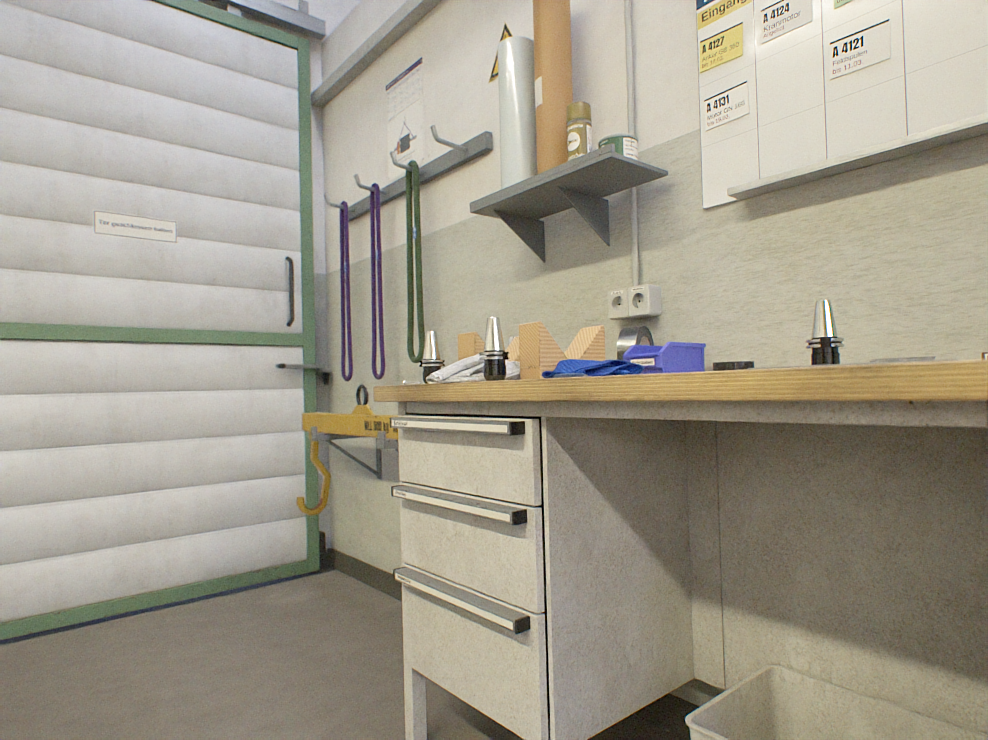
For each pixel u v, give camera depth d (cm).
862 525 114.2
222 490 272.0
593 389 97.2
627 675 126.6
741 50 137.4
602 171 146.6
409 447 147.2
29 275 230.4
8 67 228.3
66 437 236.1
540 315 190.5
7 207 226.8
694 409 90.1
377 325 271.2
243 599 264.6
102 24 248.2
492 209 175.0
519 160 174.9
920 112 111.4
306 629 229.0
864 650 114.1
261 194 287.4
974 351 106.5
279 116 294.1
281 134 294.5
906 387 64.0
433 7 234.6
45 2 236.3
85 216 242.4
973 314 106.6
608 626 123.3
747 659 131.8
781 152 130.9
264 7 289.2
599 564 122.2
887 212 116.7
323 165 314.5
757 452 129.8
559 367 127.4
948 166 109.2
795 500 123.7
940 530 104.9
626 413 99.7
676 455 140.4
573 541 117.7
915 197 113.1
